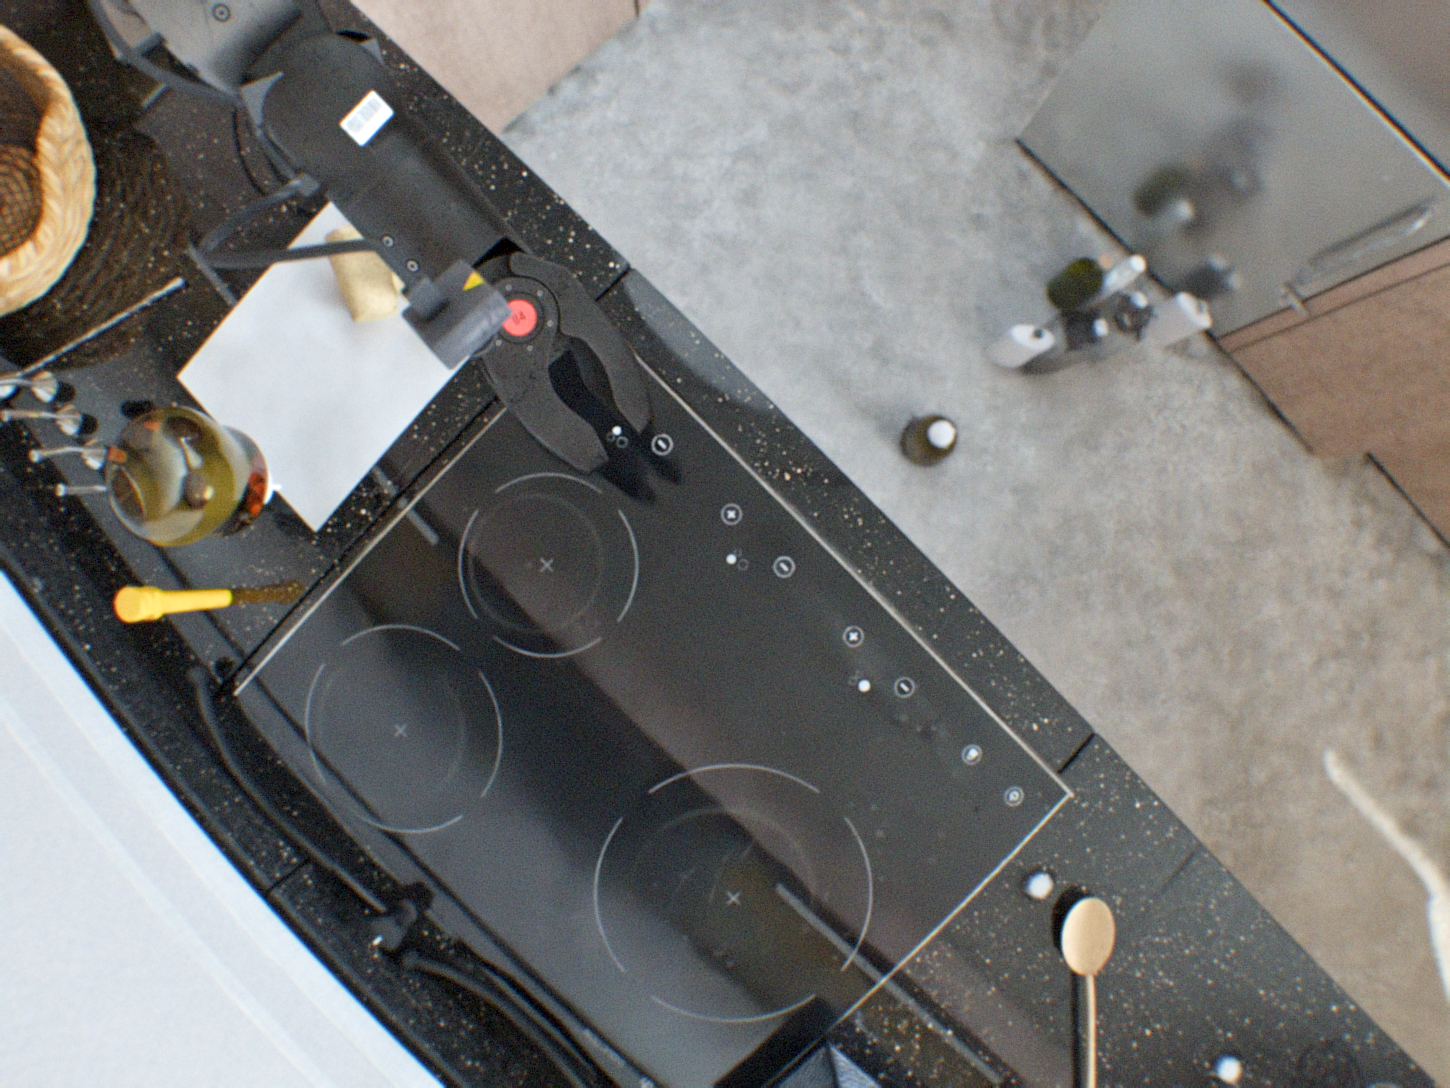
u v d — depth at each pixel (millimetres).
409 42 1182
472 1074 563
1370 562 1559
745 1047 616
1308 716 1525
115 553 658
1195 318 1439
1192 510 1568
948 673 647
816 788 638
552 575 654
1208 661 1539
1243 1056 618
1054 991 625
